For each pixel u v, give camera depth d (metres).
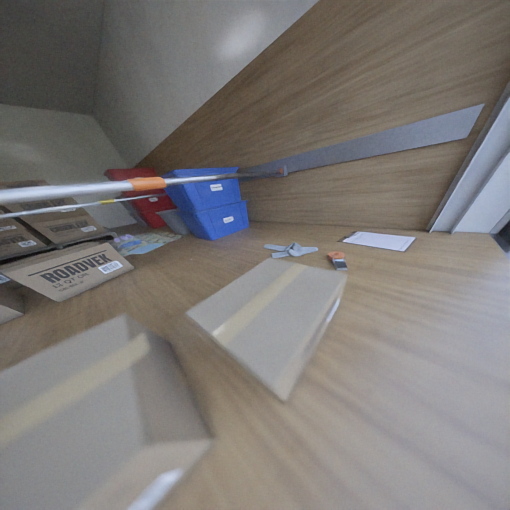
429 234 0.818
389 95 0.662
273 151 1.115
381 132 0.738
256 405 0.285
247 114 1.062
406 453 0.215
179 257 1.048
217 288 0.647
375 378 0.296
